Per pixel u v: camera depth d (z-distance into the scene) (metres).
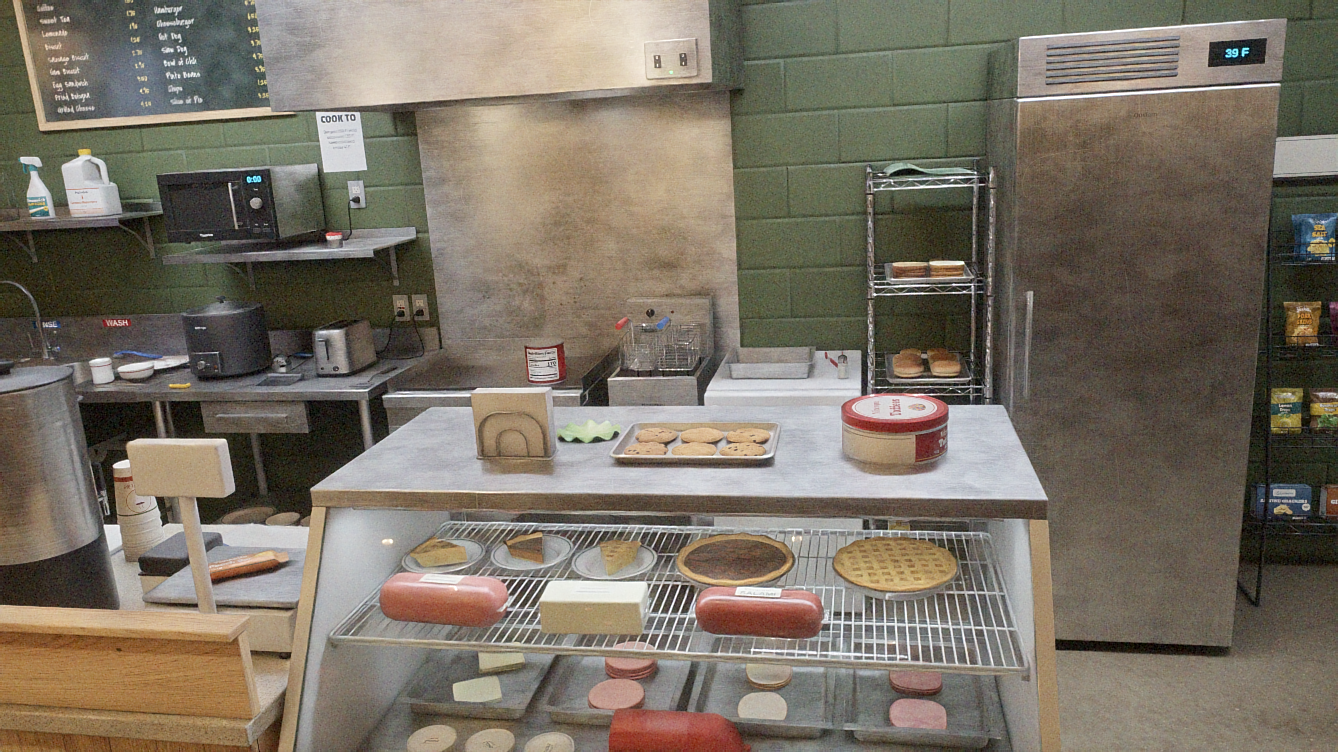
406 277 4.323
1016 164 3.011
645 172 4.009
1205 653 3.303
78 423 1.927
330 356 3.947
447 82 3.193
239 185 3.918
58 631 1.621
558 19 3.077
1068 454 3.197
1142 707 3.032
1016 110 2.980
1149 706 3.035
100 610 1.661
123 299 4.619
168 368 4.350
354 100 3.267
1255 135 2.865
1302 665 3.201
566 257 4.161
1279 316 3.698
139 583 2.161
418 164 4.183
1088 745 2.869
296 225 4.086
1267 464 3.463
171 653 1.613
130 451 1.722
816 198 3.909
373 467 1.861
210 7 4.167
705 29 3.002
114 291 4.618
